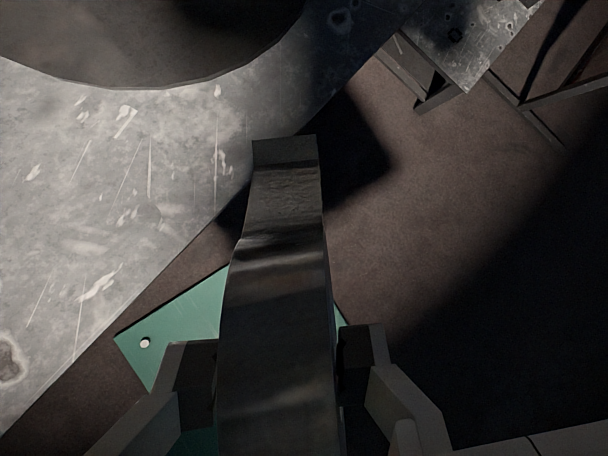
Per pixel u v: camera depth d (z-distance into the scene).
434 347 1.166
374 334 0.131
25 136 0.257
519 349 1.244
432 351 1.163
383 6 0.341
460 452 0.096
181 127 0.284
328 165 1.139
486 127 1.303
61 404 0.901
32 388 0.243
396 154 1.202
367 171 1.170
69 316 0.253
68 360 0.250
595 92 1.451
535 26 1.408
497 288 1.246
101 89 0.273
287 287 0.126
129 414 0.097
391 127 1.208
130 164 0.272
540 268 1.299
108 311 0.259
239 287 0.125
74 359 0.251
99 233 0.262
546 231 1.322
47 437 0.887
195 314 0.987
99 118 0.270
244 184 0.292
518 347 1.243
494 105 1.322
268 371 0.112
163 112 0.282
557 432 0.104
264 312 0.120
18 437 0.873
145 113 0.279
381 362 0.122
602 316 1.346
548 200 1.339
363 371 0.121
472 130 1.287
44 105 0.262
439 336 1.174
